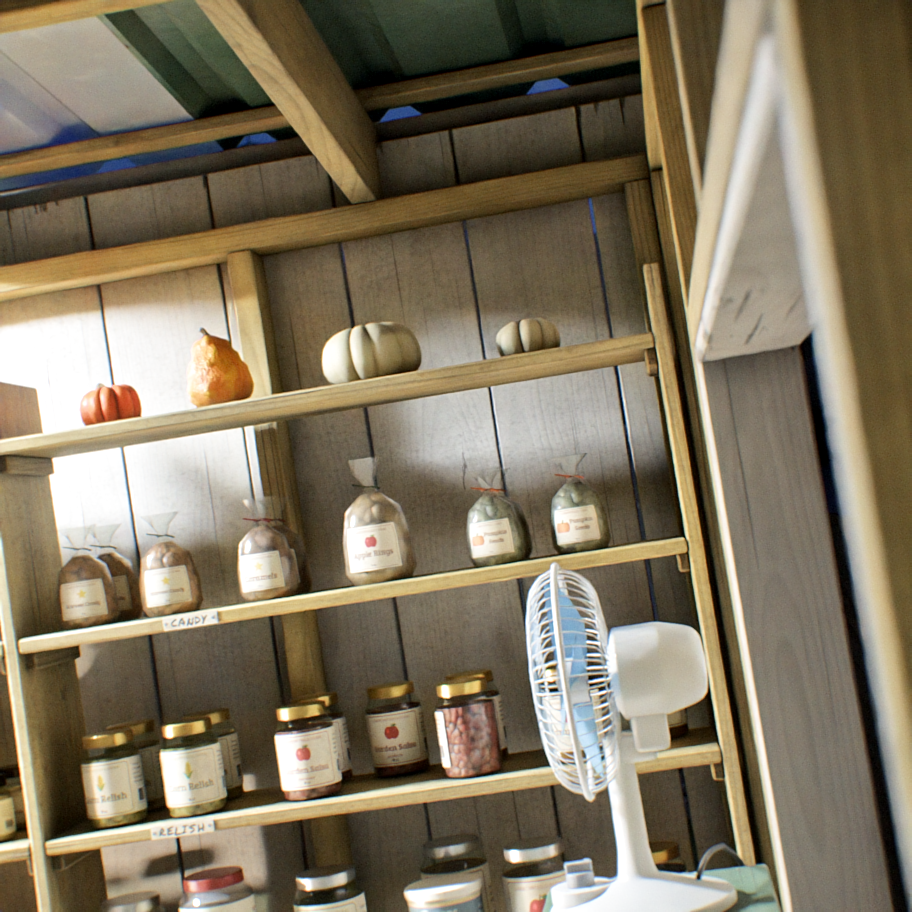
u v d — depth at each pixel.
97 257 2.576
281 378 2.615
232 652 2.611
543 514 2.559
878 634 0.509
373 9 2.240
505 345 2.338
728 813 2.436
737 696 2.401
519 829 2.550
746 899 1.936
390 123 2.650
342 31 2.353
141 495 2.636
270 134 2.710
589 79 2.642
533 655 1.990
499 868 2.552
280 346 2.616
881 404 0.481
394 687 2.401
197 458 2.627
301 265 2.616
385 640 2.583
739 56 0.668
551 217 2.570
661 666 1.908
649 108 2.154
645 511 2.540
